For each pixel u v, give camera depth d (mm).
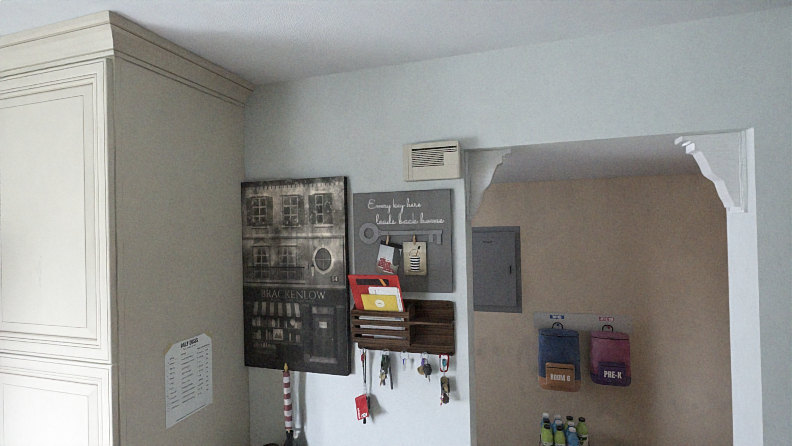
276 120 1755
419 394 1562
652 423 2567
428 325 1457
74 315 1258
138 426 1282
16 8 1135
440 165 1482
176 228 1440
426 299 1554
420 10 1195
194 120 1532
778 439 1226
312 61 1546
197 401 1511
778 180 1226
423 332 1544
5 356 1350
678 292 2525
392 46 1431
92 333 1241
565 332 2582
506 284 2816
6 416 1353
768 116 1234
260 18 1220
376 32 1325
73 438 1259
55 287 1284
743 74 1253
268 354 1725
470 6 1179
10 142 1349
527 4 1175
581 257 2692
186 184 1488
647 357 2576
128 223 1266
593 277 2670
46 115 1297
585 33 1365
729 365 2445
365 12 1199
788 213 1219
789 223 1218
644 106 1334
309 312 1666
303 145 1715
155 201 1361
